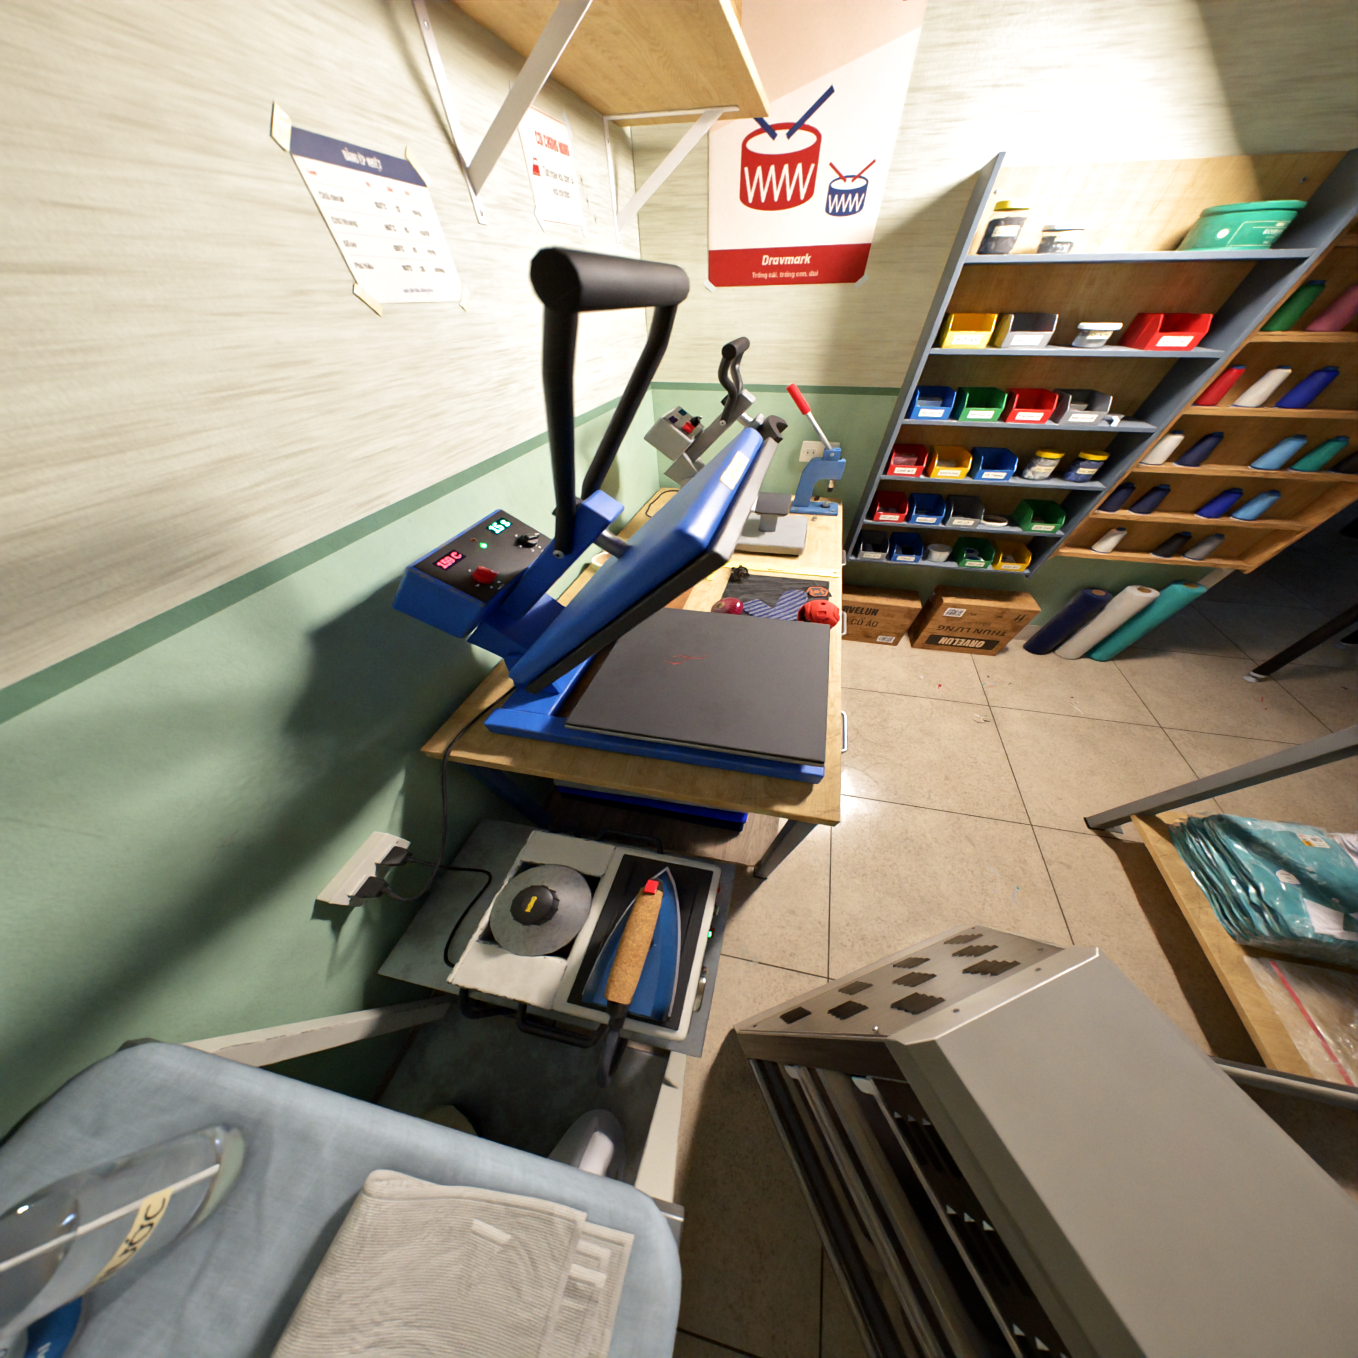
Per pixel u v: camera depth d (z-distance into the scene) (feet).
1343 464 3.923
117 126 1.032
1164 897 3.841
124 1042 1.350
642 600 1.229
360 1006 2.418
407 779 2.397
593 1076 2.636
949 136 2.932
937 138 2.948
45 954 1.206
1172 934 3.621
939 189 3.131
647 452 4.925
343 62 1.430
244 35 1.201
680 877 2.201
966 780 4.769
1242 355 3.542
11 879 1.119
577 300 0.792
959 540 5.336
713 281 3.792
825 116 2.956
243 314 1.323
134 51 1.032
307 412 1.545
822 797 2.109
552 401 0.983
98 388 1.087
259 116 1.264
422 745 2.453
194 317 1.223
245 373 1.357
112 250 1.063
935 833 4.306
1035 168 2.960
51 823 1.165
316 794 1.890
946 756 5.016
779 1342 2.226
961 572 5.842
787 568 3.835
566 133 2.522
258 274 1.337
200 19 1.119
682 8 1.763
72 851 1.214
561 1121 2.494
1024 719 5.441
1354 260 3.033
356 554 1.834
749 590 3.566
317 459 1.610
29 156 0.932
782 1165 2.677
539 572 1.879
